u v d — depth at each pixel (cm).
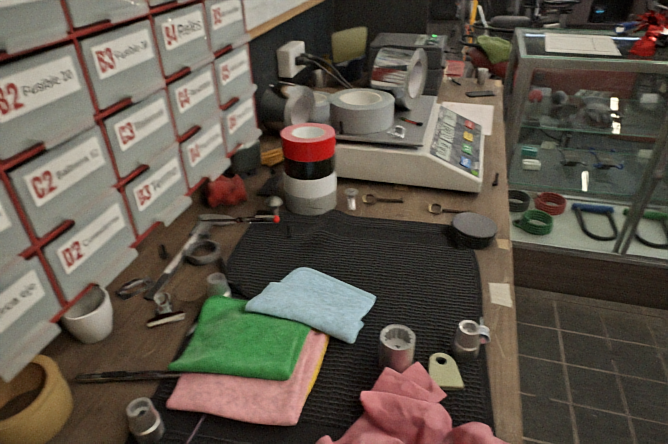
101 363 58.2
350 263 73.1
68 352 59.8
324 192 83.4
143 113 52.8
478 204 87.4
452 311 63.8
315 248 76.2
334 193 86.0
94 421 51.5
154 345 60.4
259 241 78.6
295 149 78.5
